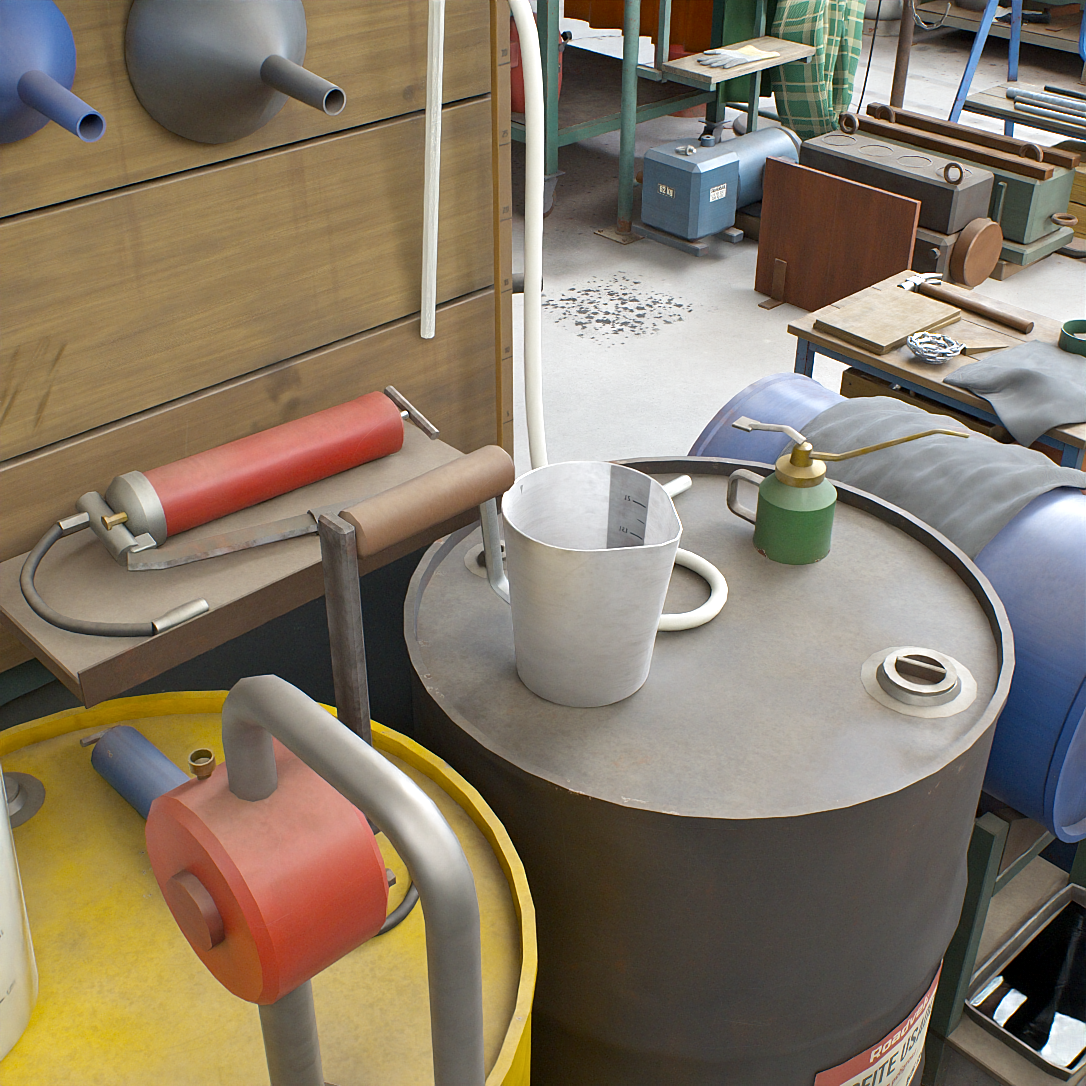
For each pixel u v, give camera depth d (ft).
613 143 17.628
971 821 4.422
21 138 3.539
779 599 4.660
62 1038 3.227
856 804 3.789
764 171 14.253
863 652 4.424
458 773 4.191
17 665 4.239
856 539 4.961
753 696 4.244
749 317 13.305
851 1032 4.353
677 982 4.131
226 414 4.394
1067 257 14.545
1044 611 5.131
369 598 5.318
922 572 4.792
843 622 4.555
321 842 2.371
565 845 3.977
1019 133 17.983
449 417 5.082
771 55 14.008
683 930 4.010
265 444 4.209
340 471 4.400
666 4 13.612
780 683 4.296
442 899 1.966
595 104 15.936
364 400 4.437
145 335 4.080
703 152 13.860
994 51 21.314
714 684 4.291
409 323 4.765
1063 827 5.552
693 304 13.552
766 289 13.651
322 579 4.016
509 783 3.995
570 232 15.112
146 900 3.572
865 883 4.018
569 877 4.037
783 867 3.873
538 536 4.304
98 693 3.628
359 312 4.596
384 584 5.344
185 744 4.062
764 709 4.194
